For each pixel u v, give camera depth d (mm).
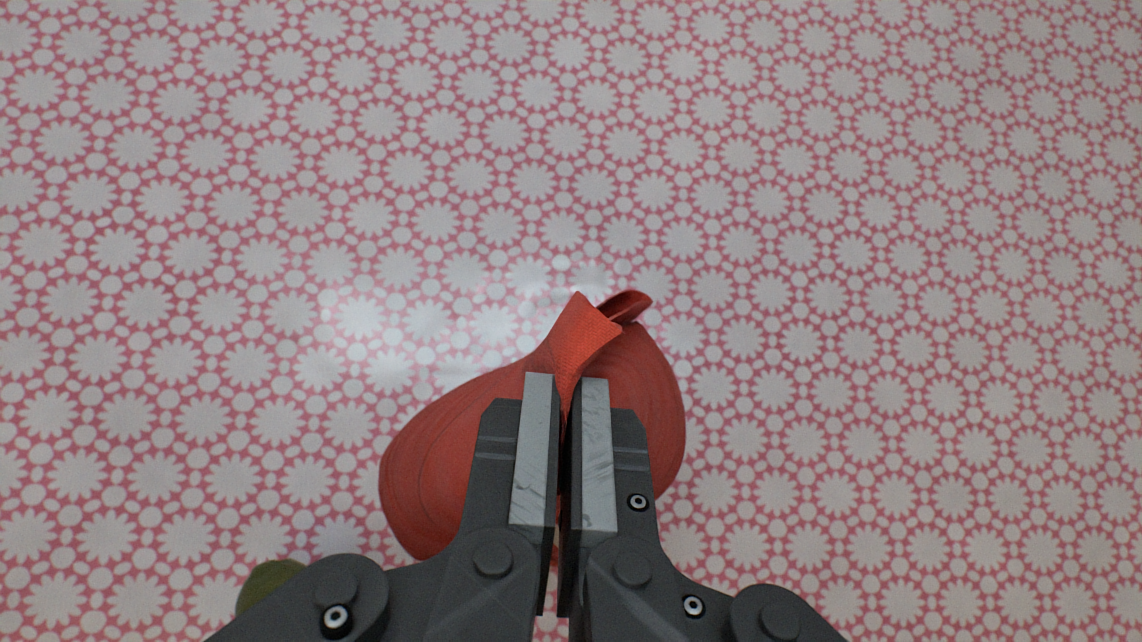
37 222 511
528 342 546
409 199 555
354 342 527
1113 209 652
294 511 497
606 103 598
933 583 554
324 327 526
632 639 76
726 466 549
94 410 491
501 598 78
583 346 116
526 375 117
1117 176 660
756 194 601
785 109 622
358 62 572
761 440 558
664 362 388
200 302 516
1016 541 572
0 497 472
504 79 588
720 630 84
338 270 536
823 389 574
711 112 611
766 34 635
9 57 532
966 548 564
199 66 552
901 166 628
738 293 580
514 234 562
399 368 528
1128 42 695
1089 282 632
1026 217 636
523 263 558
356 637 72
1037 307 619
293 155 549
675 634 77
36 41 538
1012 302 616
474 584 80
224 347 513
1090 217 646
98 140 529
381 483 415
